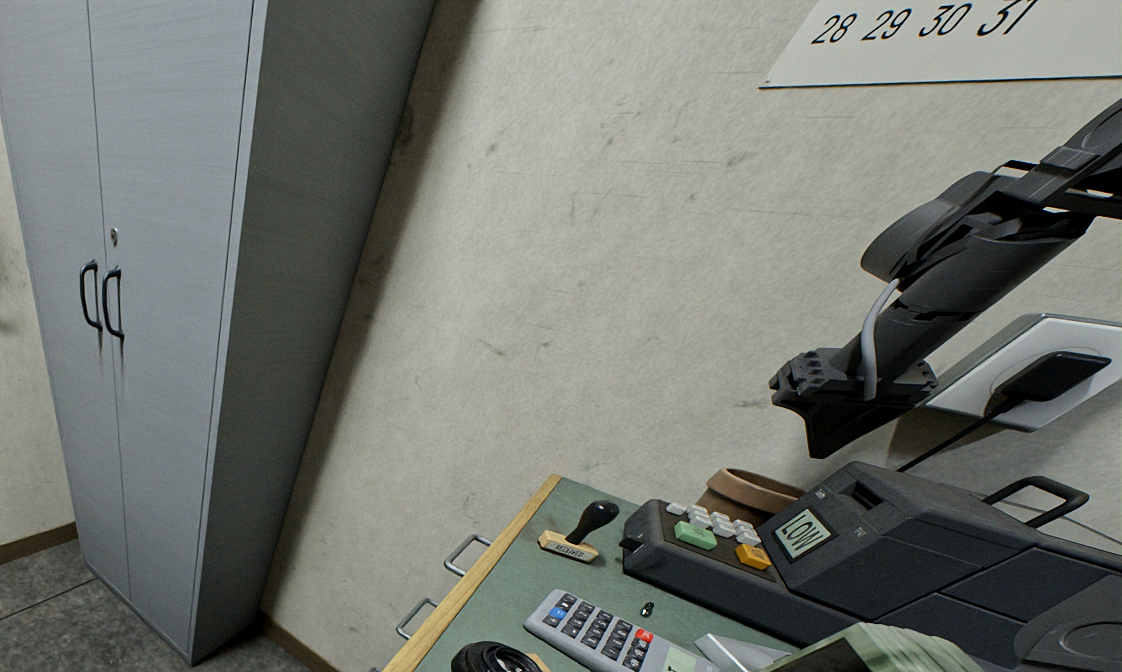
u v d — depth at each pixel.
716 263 0.518
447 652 0.333
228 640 1.567
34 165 0.818
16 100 0.770
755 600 0.416
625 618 0.410
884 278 0.379
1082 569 0.296
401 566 1.050
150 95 0.578
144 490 1.098
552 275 0.625
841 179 0.440
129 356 0.881
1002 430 0.440
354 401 0.938
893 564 0.349
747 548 0.432
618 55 0.500
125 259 0.758
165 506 1.059
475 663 0.298
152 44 0.543
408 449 0.901
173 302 0.723
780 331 0.508
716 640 0.376
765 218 0.481
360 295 0.828
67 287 0.926
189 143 0.569
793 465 0.547
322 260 0.722
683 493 0.632
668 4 0.464
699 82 0.472
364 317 0.841
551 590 0.429
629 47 0.493
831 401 0.411
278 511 1.200
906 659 0.158
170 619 1.368
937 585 0.340
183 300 0.705
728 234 0.503
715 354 0.551
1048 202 0.291
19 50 0.710
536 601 0.409
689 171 0.502
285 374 0.839
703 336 0.551
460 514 0.885
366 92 0.587
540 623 0.361
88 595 1.645
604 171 0.547
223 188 0.564
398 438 0.905
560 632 0.354
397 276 0.768
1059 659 0.245
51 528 1.786
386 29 0.552
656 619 0.417
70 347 1.034
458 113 0.617
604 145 0.537
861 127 0.421
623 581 0.467
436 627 0.354
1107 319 0.383
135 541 1.284
